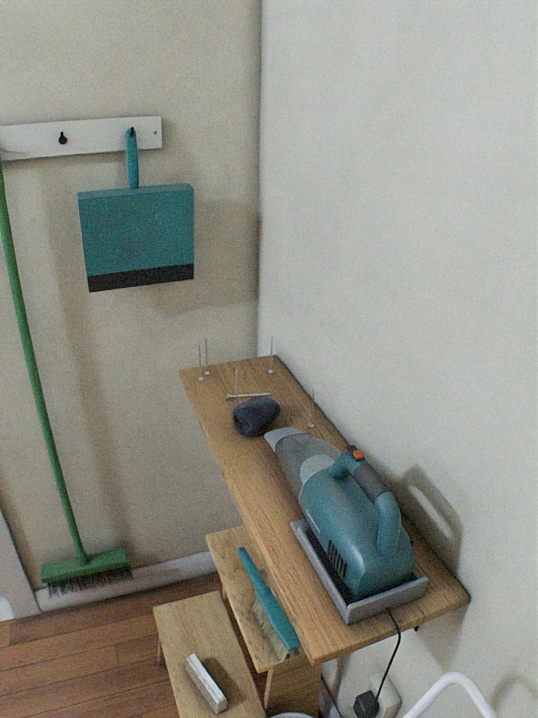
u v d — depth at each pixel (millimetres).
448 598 665
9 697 1326
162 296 1254
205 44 1014
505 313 548
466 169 564
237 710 1119
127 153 1023
